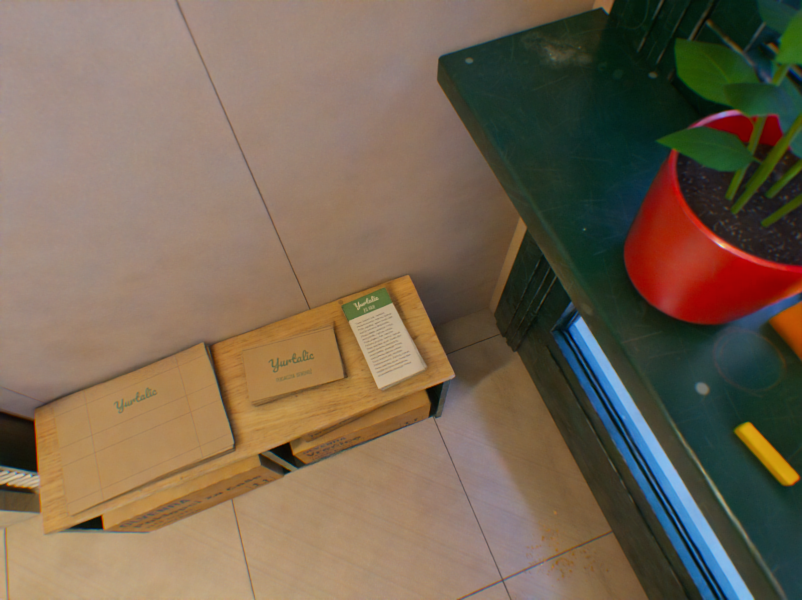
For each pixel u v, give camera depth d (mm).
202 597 1302
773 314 485
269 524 1369
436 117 778
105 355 1024
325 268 1045
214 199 757
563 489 1376
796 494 416
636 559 1241
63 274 776
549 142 587
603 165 570
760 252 383
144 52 532
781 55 220
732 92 290
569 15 700
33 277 758
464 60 652
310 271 1034
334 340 1096
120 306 900
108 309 895
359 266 1090
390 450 1440
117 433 1036
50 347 930
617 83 623
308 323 1153
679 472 458
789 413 444
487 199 1044
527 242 1174
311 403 1073
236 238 856
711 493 423
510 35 669
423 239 1090
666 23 590
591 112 605
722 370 463
